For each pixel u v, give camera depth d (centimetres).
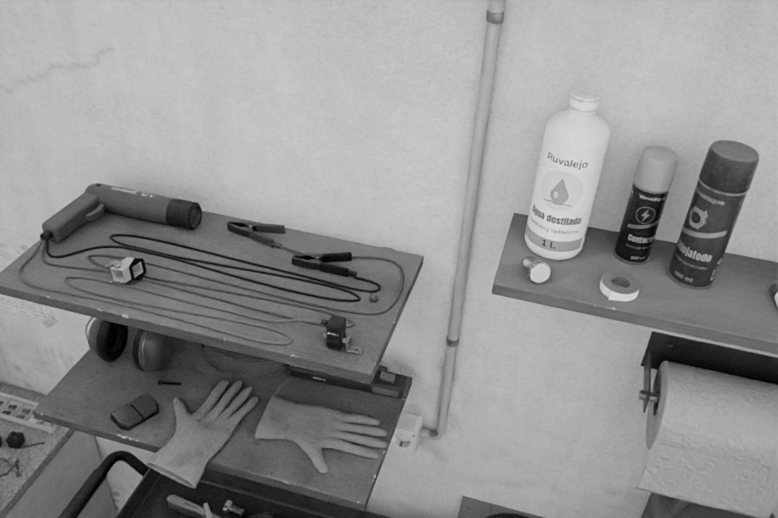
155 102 126.9
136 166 136.1
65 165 140.9
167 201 126.6
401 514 172.5
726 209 96.4
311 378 139.2
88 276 115.7
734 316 99.7
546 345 132.4
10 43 128.5
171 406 133.4
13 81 133.1
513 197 117.5
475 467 156.1
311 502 169.7
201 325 107.8
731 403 112.3
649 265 108.5
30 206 149.9
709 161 95.2
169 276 117.3
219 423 128.9
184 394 135.9
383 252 125.4
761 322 98.9
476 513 158.7
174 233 127.1
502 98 108.8
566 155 98.3
